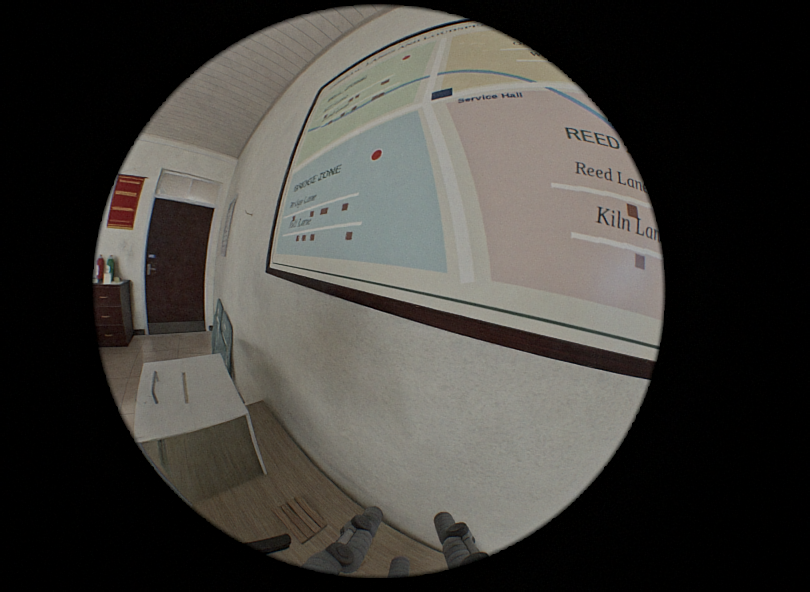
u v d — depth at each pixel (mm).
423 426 224
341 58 424
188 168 1415
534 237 147
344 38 467
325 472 388
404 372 247
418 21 190
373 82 285
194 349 1616
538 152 130
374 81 283
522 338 149
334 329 336
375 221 272
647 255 58
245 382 869
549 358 139
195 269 1925
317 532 178
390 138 256
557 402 125
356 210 297
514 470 136
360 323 297
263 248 595
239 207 1052
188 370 304
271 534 139
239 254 879
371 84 289
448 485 187
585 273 113
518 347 151
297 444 480
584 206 107
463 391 196
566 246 125
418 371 235
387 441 261
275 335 511
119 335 776
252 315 670
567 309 126
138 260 1138
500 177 163
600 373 97
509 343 157
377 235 269
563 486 81
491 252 176
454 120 188
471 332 182
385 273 260
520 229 156
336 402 337
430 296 220
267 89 865
